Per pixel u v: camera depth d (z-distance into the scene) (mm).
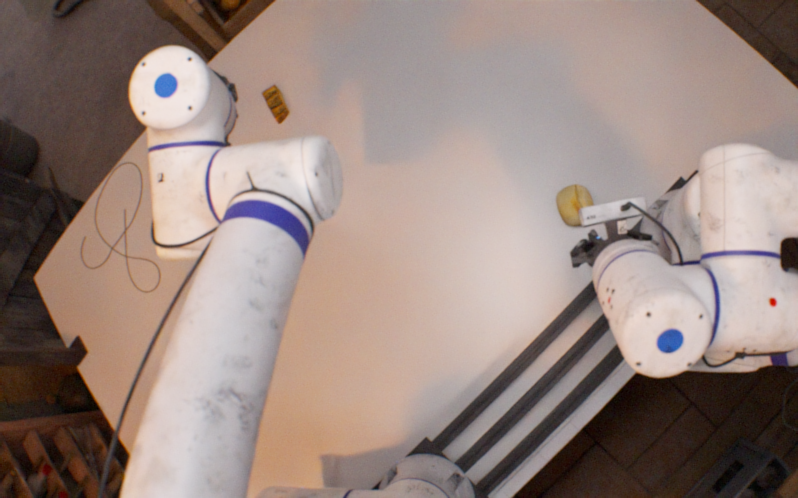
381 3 1193
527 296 1063
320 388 1023
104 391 1006
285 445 998
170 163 498
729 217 568
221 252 413
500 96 1144
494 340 1046
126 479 272
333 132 1128
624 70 1159
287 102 1143
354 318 1051
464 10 1187
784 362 721
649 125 1134
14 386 1369
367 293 1062
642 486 1659
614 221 676
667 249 945
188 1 1067
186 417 308
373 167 1112
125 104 1914
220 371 344
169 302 1051
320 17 1187
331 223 1089
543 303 1061
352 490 776
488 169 1112
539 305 1060
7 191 1303
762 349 566
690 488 1520
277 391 1020
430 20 1182
